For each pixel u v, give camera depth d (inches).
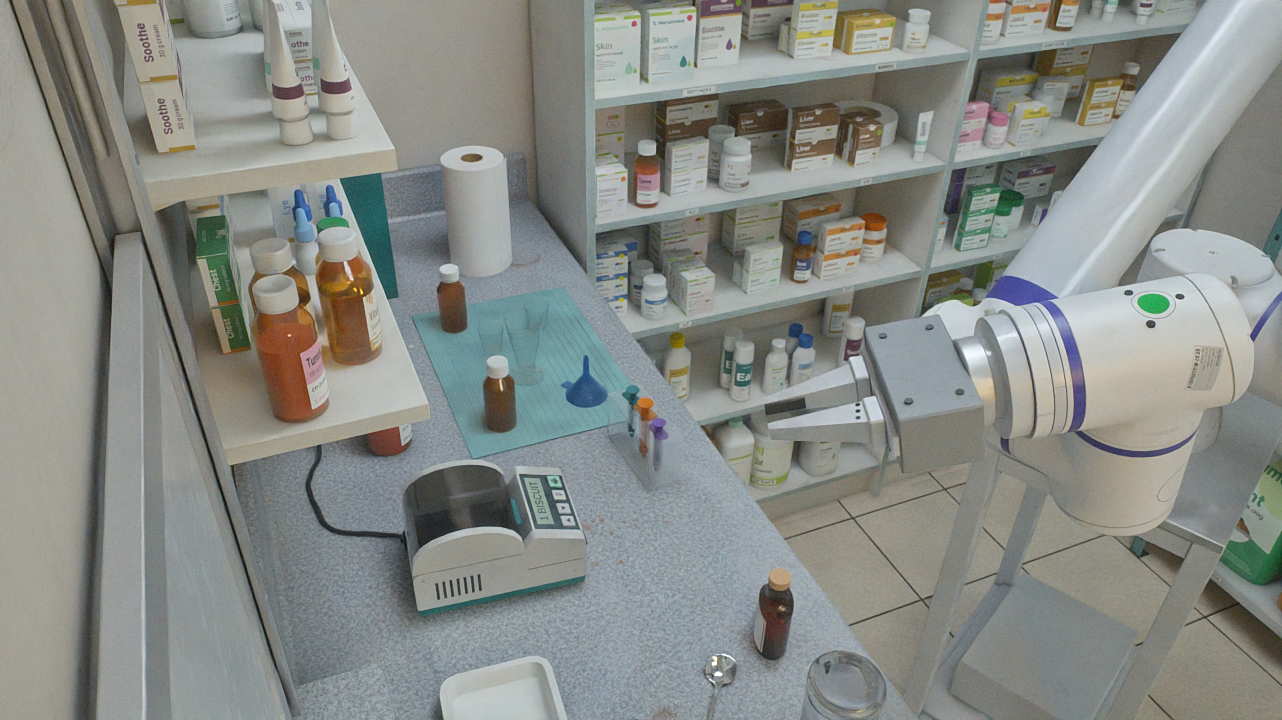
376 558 47.08
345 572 46.30
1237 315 26.21
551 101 71.74
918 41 74.28
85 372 19.01
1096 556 96.62
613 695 41.00
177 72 26.69
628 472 52.61
